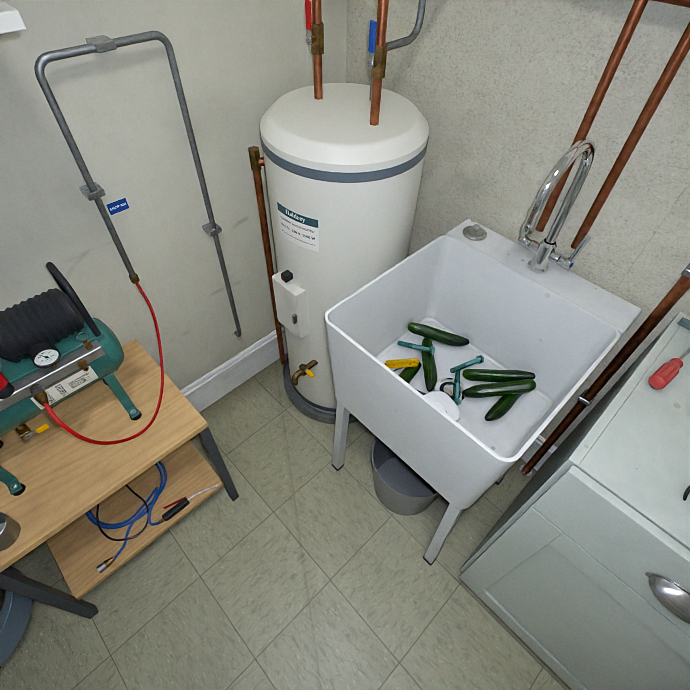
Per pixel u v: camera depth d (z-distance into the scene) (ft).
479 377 4.094
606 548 2.527
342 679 4.132
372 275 4.050
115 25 2.900
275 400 6.111
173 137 3.596
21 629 4.124
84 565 4.294
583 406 4.329
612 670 3.261
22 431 3.256
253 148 3.789
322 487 5.323
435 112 3.947
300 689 4.077
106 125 3.201
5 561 3.086
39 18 2.623
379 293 3.727
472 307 4.221
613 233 3.376
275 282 4.368
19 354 2.880
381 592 4.608
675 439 2.549
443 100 3.828
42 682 4.068
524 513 2.960
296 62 3.995
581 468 2.421
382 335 4.204
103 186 3.431
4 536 3.051
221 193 4.238
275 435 5.761
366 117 3.447
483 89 3.521
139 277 4.133
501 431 3.848
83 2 2.721
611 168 3.059
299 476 5.406
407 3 3.605
